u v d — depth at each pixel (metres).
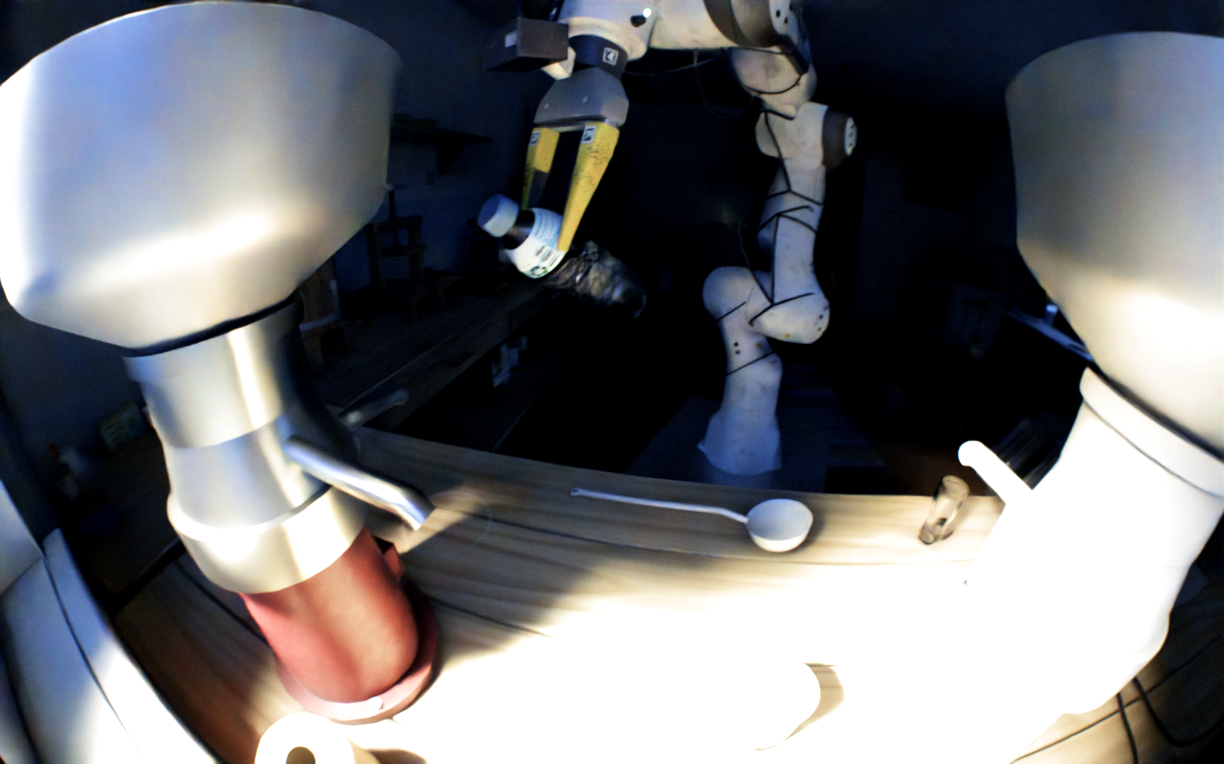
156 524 0.387
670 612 0.399
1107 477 0.104
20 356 0.280
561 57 0.276
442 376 1.249
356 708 0.252
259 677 0.255
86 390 0.475
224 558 0.169
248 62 0.090
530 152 0.375
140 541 0.345
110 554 0.297
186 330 0.140
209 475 0.168
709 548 0.484
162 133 0.075
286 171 0.126
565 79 0.331
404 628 0.310
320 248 0.180
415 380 1.110
